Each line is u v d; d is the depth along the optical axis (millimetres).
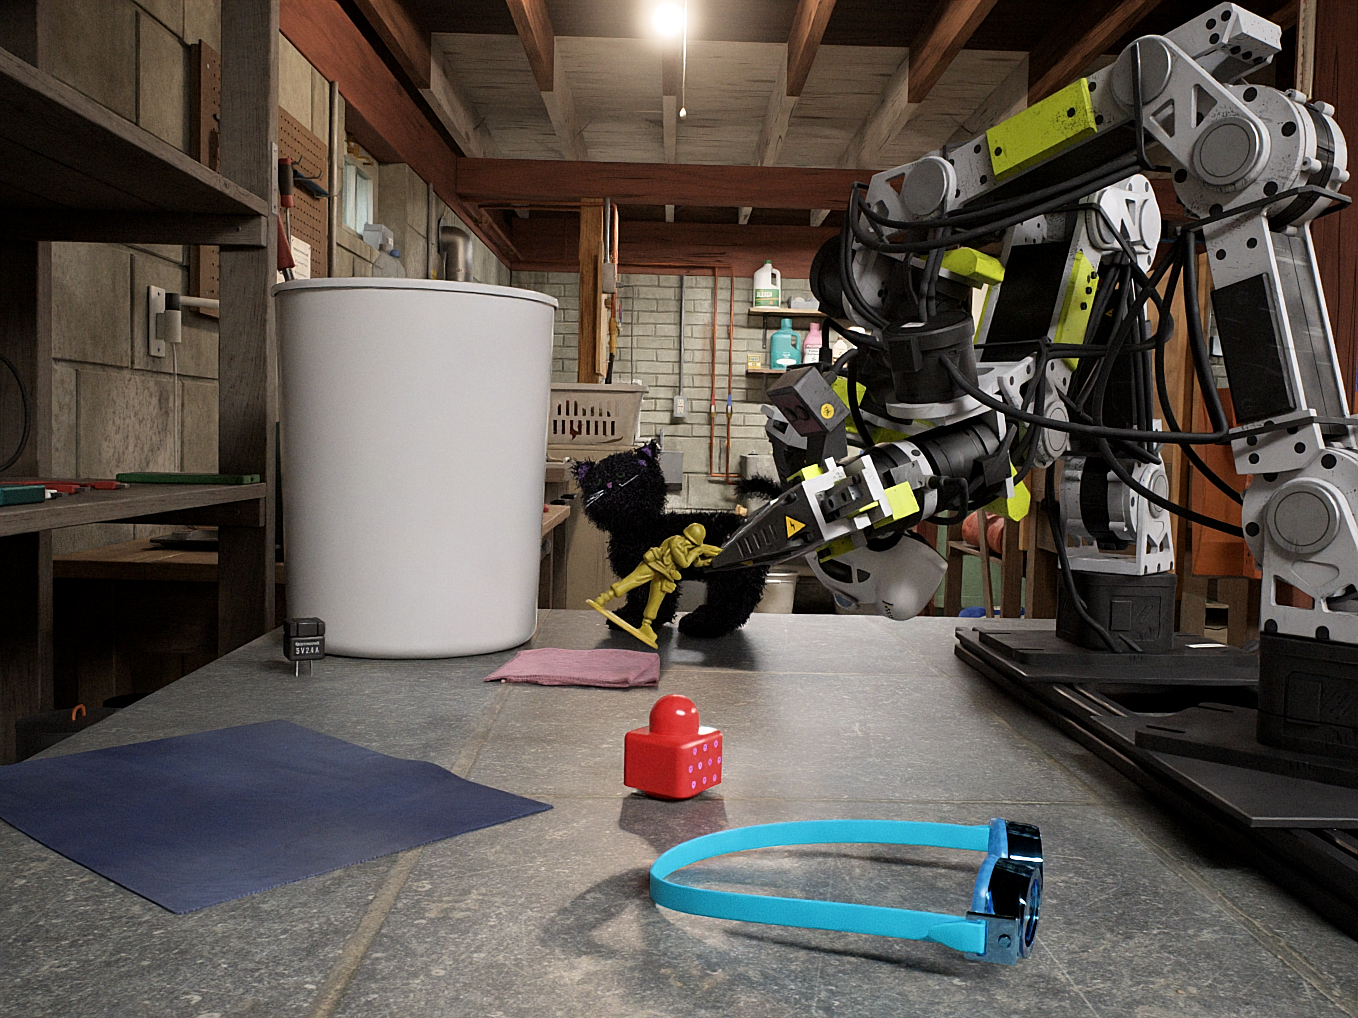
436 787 758
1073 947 544
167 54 2170
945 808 747
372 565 1161
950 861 652
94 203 1510
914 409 827
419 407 1150
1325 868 585
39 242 1584
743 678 1136
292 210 2825
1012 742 917
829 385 813
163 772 775
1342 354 2045
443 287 1142
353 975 498
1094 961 529
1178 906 595
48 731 1314
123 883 586
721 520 1371
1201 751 733
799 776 810
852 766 838
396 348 1141
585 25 3949
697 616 1363
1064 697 951
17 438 1594
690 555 783
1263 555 737
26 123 1109
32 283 1582
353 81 3422
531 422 1232
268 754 824
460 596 1183
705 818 716
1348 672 697
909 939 548
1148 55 786
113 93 1966
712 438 6885
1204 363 751
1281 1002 494
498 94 4780
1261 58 790
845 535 797
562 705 1004
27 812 688
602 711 986
